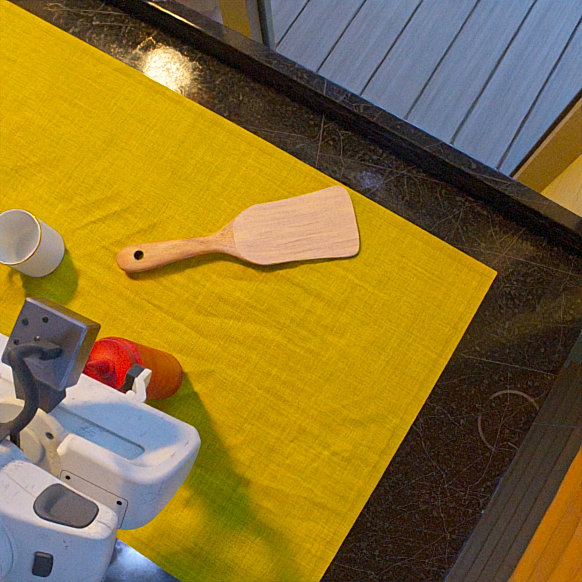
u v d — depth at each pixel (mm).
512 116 1615
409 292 632
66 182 669
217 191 661
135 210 660
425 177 658
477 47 1660
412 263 638
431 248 640
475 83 1638
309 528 589
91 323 336
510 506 792
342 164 664
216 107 682
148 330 633
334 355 622
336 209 647
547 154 884
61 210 663
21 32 711
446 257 638
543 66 1642
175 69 694
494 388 611
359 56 1665
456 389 612
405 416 607
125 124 681
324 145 669
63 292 644
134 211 660
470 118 1618
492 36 1665
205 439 609
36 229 650
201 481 601
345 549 585
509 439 600
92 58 700
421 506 590
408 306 629
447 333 623
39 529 282
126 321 636
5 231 624
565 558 577
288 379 618
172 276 644
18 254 646
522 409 606
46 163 675
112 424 375
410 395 611
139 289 642
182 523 593
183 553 587
